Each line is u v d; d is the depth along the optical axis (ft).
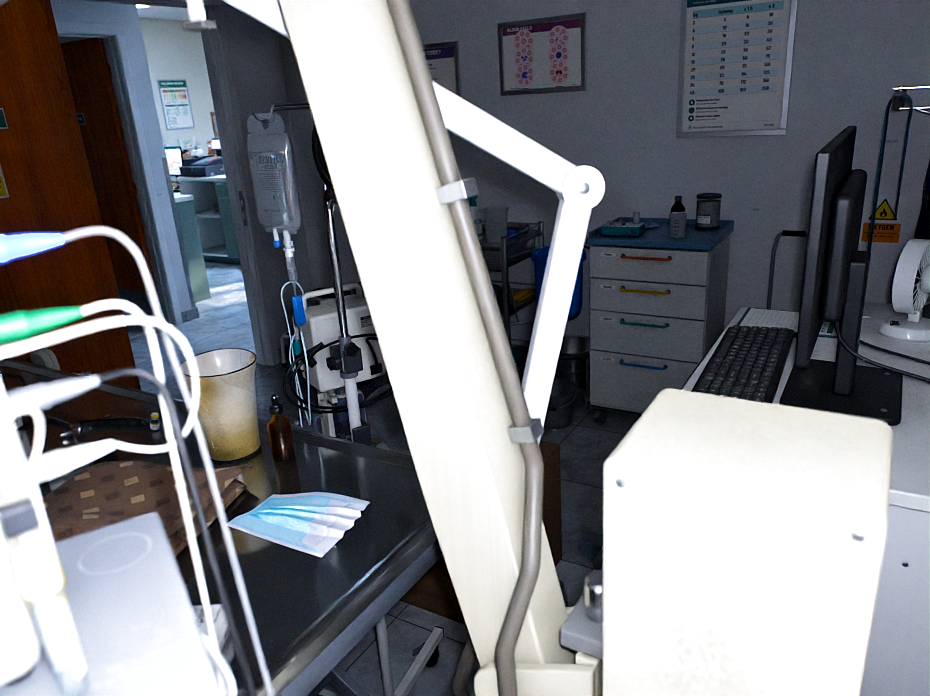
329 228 4.500
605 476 1.786
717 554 1.691
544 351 2.706
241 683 2.423
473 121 2.392
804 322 3.329
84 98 16.690
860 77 9.177
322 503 3.427
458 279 2.152
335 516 3.323
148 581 1.372
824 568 1.565
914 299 4.709
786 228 10.209
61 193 10.270
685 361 10.095
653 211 11.120
